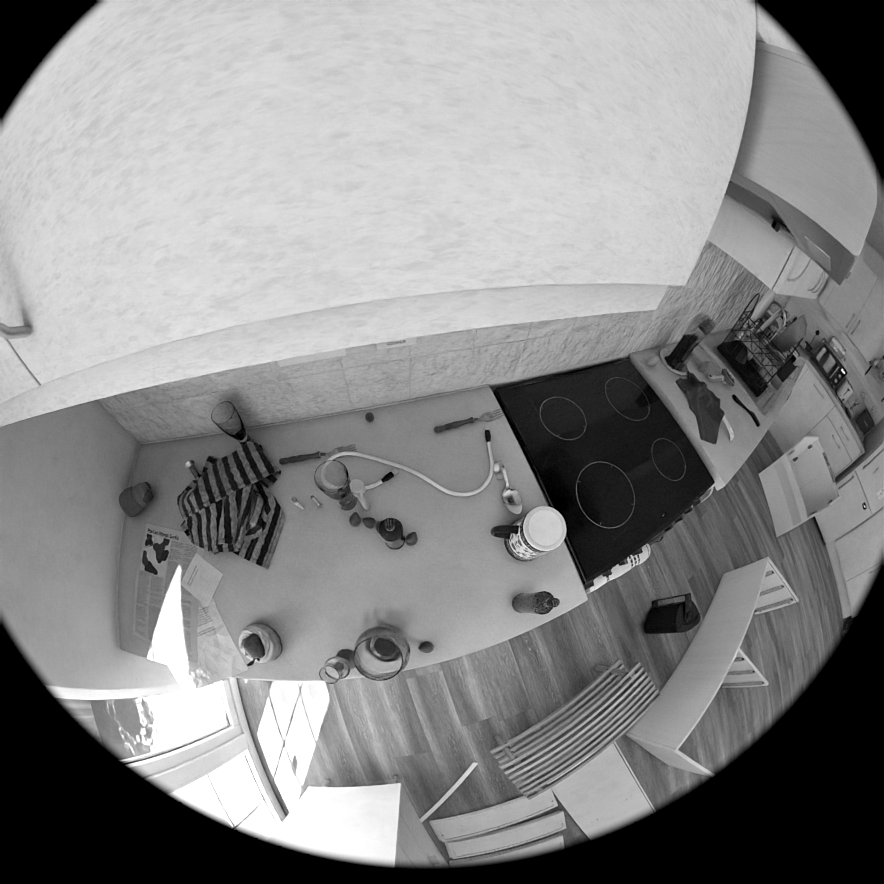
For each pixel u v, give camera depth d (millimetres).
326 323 177
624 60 69
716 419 698
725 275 756
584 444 684
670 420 735
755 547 958
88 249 70
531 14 56
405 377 683
